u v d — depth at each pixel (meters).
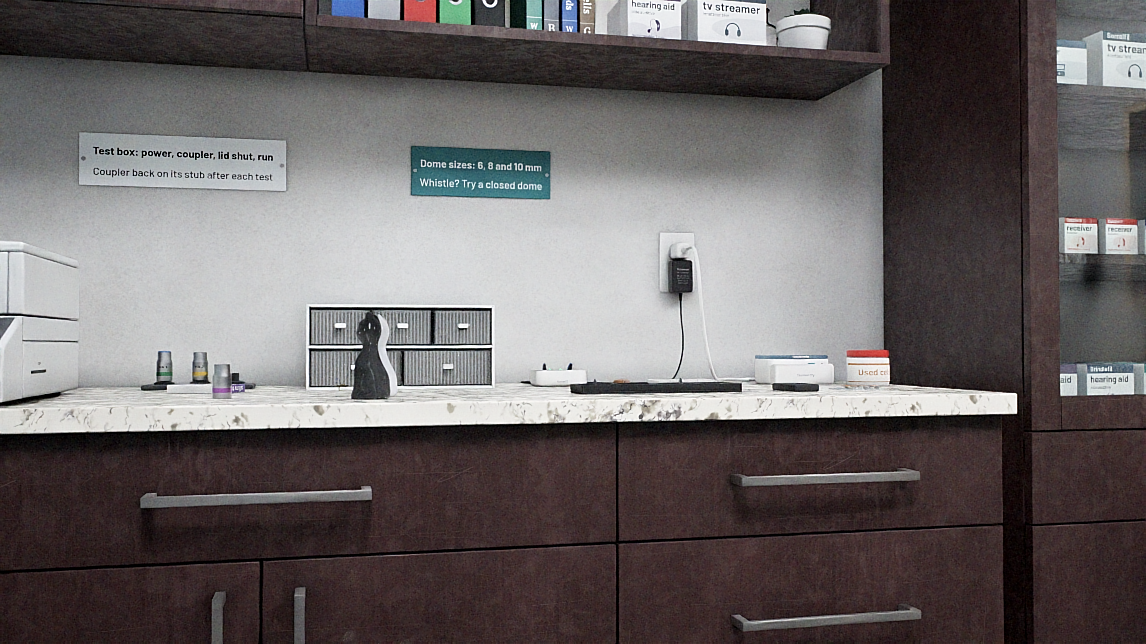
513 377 1.925
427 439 1.305
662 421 1.378
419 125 1.894
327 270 1.851
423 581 1.301
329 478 1.277
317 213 1.849
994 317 1.745
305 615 1.267
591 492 1.353
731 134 2.034
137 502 1.226
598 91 1.973
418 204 1.891
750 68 1.831
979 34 1.788
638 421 1.350
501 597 1.323
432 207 1.896
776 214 2.053
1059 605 1.661
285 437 1.266
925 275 1.949
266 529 1.259
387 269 1.876
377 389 1.339
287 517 1.265
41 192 1.746
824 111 2.081
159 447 1.232
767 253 2.047
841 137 2.088
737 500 1.399
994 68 1.747
